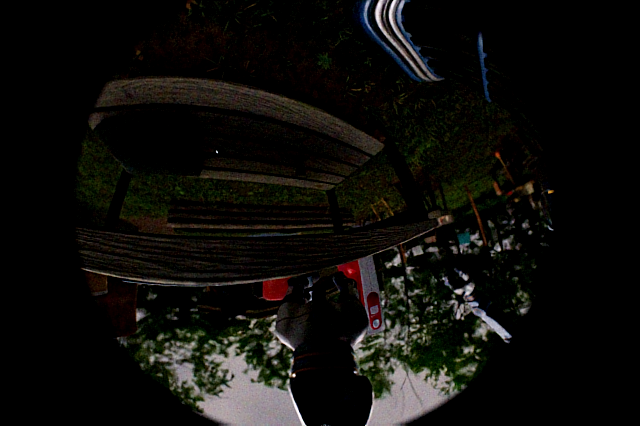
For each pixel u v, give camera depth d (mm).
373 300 229
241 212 1617
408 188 523
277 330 104
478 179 2221
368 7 133
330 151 641
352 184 1617
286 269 111
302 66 414
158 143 278
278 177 791
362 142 599
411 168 1391
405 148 983
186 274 69
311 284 192
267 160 651
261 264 102
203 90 247
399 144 975
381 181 1641
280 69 411
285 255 116
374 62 393
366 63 402
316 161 703
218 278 81
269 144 540
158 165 359
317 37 297
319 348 71
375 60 383
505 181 3073
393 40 206
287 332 99
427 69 253
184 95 232
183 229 1182
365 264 259
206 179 1020
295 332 96
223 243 94
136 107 169
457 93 439
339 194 1859
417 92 513
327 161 716
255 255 103
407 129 784
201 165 526
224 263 88
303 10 190
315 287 201
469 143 891
